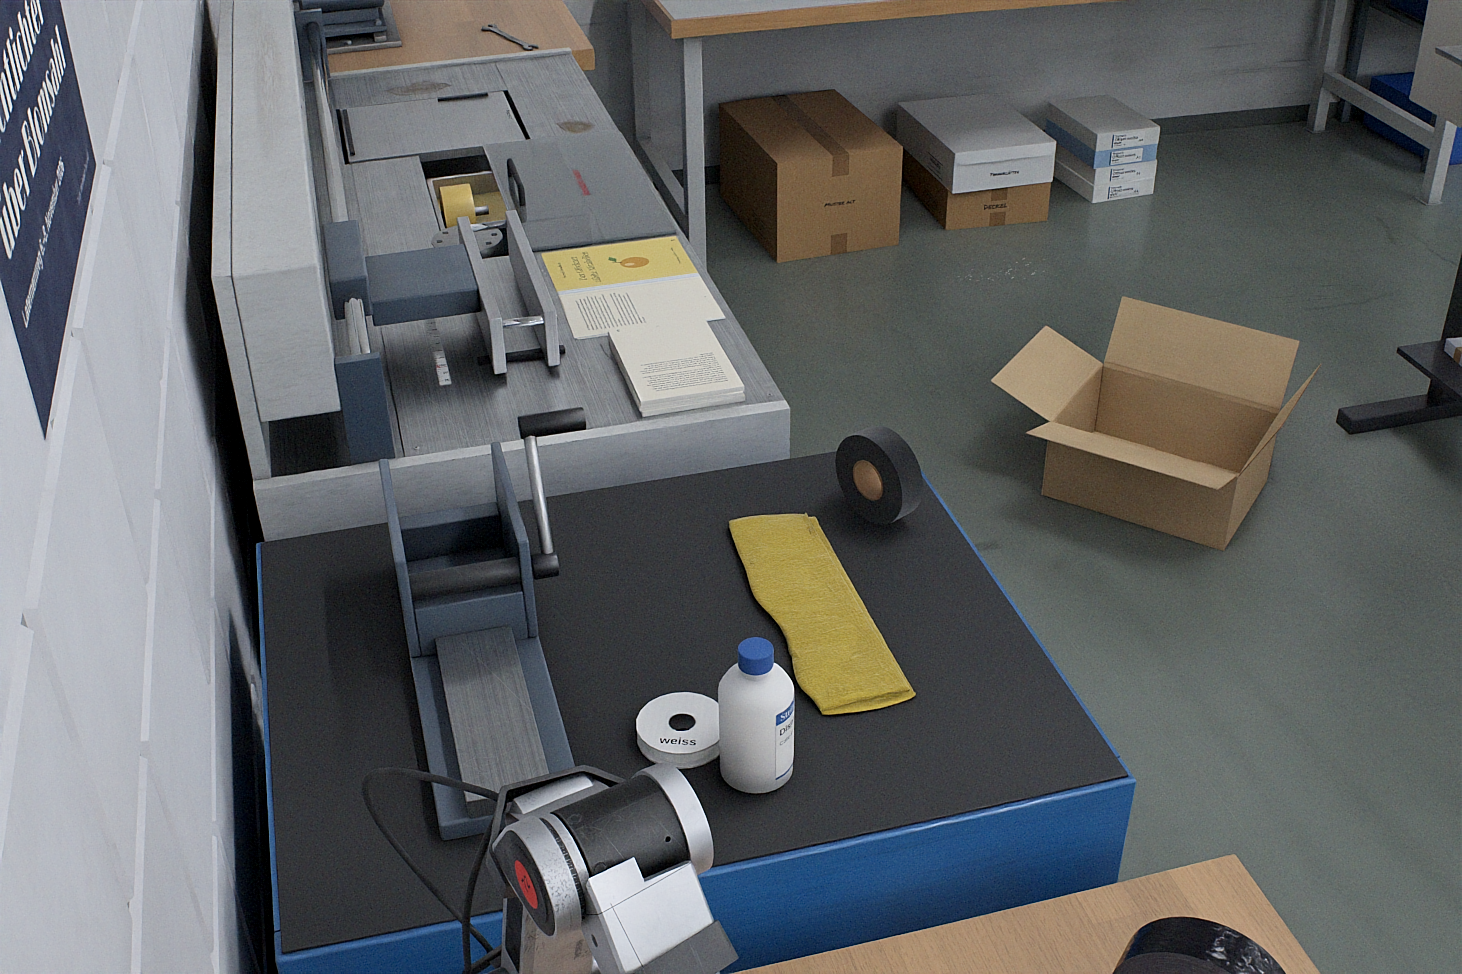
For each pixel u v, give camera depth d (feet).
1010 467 11.215
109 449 3.553
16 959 2.053
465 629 4.731
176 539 4.387
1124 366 11.195
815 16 12.323
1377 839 8.134
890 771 4.406
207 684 4.529
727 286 13.697
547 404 6.152
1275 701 9.072
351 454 5.774
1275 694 9.124
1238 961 3.515
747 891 4.180
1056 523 10.624
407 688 4.724
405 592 4.601
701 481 5.661
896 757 4.453
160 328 4.750
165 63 6.122
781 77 15.230
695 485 5.640
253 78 7.019
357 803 4.316
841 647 4.822
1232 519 10.255
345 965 3.931
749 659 4.127
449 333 6.663
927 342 12.800
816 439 11.560
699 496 5.580
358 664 4.820
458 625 4.716
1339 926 7.648
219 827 4.268
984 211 14.620
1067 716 4.587
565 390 6.242
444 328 6.702
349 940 3.914
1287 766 8.615
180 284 5.513
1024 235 14.544
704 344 6.413
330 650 4.877
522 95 9.231
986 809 4.289
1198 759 8.679
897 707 4.631
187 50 7.234
